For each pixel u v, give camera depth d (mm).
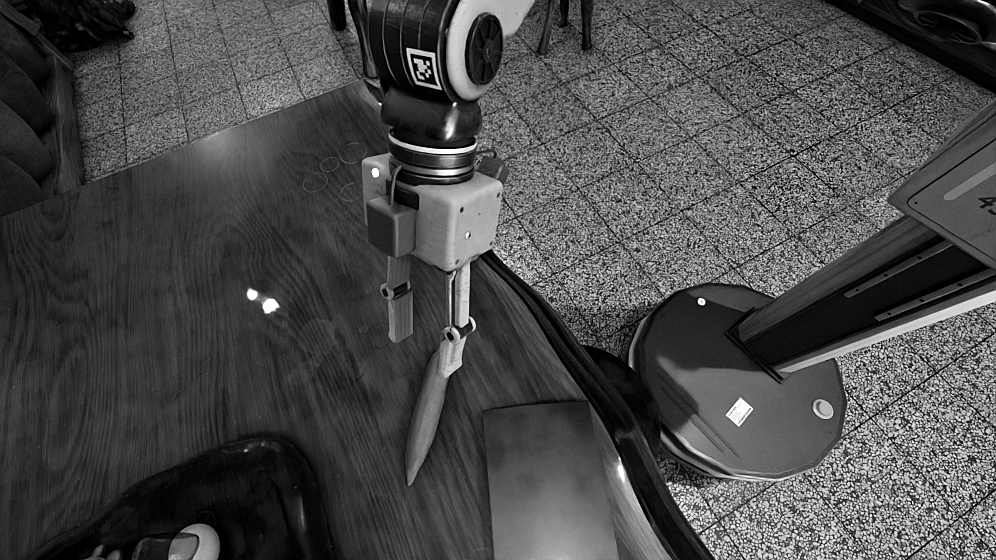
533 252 1499
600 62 1975
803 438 930
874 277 651
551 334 577
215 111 1973
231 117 1945
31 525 488
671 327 1071
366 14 1808
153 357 582
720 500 1102
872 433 1155
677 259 1451
